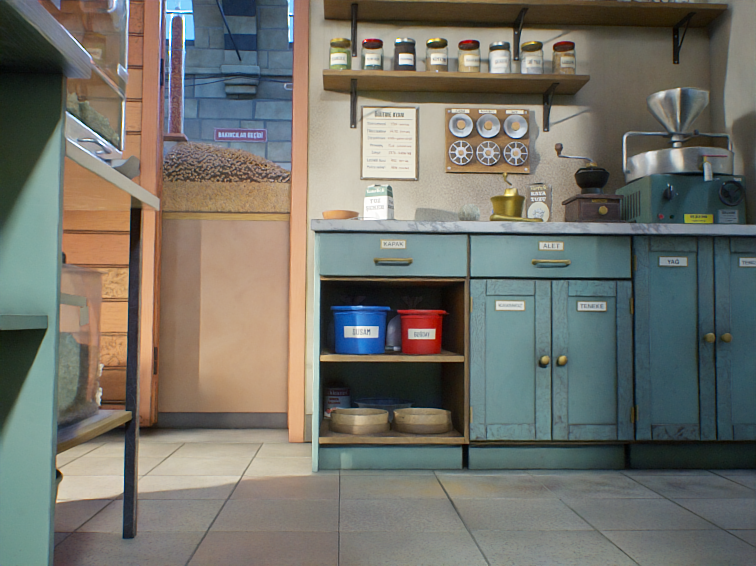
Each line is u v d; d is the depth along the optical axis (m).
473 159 2.941
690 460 2.414
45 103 1.020
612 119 2.988
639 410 2.355
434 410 2.601
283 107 8.644
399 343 2.684
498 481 2.213
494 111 2.954
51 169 1.016
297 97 2.938
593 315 2.369
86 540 1.600
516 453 2.392
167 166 3.302
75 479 2.197
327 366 2.884
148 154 3.110
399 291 2.910
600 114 2.987
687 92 2.604
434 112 2.961
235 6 8.311
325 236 2.344
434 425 2.422
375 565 1.452
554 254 2.370
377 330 2.440
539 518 1.805
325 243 2.342
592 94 2.990
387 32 2.969
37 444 0.997
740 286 2.393
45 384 1.001
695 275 2.388
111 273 3.081
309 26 2.957
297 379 2.883
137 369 1.631
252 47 8.499
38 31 0.877
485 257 2.360
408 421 2.434
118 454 2.601
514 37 2.985
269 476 2.260
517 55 2.982
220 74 8.611
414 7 2.841
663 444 2.413
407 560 1.484
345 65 2.816
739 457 2.420
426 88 2.914
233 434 3.064
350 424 2.405
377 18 2.948
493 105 2.972
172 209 3.274
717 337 2.376
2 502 0.991
